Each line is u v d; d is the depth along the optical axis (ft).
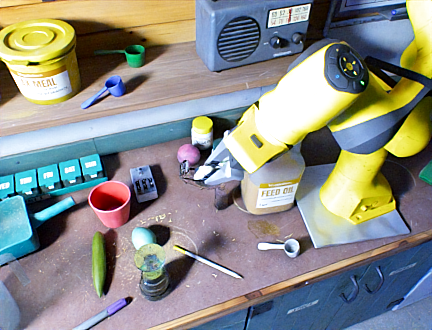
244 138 1.694
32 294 2.912
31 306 2.848
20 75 2.512
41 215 3.147
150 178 3.556
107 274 3.048
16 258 3.029
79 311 2.835
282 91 1.588
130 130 3.889
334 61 1.440
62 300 2.888
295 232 3.391
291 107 1.559
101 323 2.780
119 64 3.111
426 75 1.757
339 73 1.431
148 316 2.828
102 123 3.720
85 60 3.134
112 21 3.053
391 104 1.724
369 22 4.011
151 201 3.573
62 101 2.734
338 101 1.461
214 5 2.713
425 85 1.752
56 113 2.651
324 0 3.634
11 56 2.366
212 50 2.864
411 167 4.010
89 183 3.615
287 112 1.583
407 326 5.765
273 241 3.318
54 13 2.854
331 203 3.488
